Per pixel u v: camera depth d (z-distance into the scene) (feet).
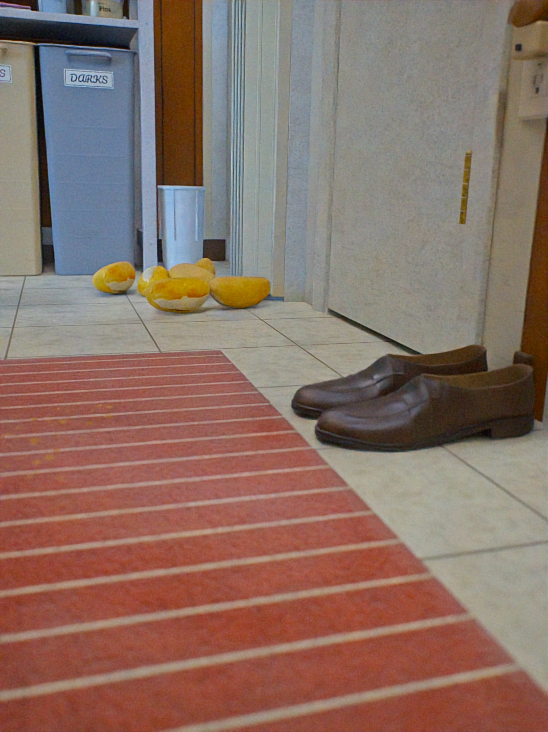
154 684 1.262
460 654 1.365
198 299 4.746
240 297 4.905
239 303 4.940
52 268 6.826
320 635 1.410
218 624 1.436
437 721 1.194
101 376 3.167
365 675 1.300
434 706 1.228
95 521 1.847
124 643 1.370
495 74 2.873
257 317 4.708
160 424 2.578
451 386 2.503
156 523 1.845
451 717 1.204
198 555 1.695
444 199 3.371
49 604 1.487
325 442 2.503
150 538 1.768
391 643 1.392
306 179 5.130
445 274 3.396
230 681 1.275
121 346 3.815
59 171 6.118
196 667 1.309
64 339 3.939
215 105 7.315
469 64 3.117
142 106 6.169
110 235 6.381
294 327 4.424
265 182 5.112
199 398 2.892
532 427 2.643
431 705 1.230
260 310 4.959
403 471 2.271
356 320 4.436
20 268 6.236
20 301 5.052
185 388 3.023
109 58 5.961
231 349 3.815
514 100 2.821
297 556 1.703
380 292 4.087
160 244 7.497
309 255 5.183
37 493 1.999
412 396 2.495
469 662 1.343
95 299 5.214
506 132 2.881
